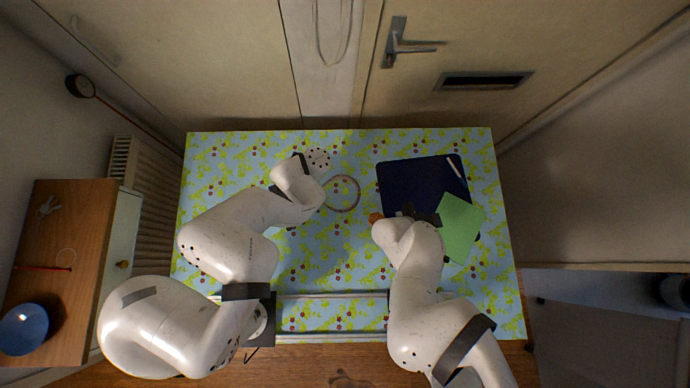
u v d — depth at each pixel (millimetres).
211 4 663
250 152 1005
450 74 918
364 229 935
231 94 1016
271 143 1014
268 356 1515
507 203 1570
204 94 1014
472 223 925
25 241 715
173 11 680
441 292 865
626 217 940
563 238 1196
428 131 1023
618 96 961
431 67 890
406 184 970
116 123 1052
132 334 307
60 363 646
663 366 920
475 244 921
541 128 1311
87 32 738
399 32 745
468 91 1018
